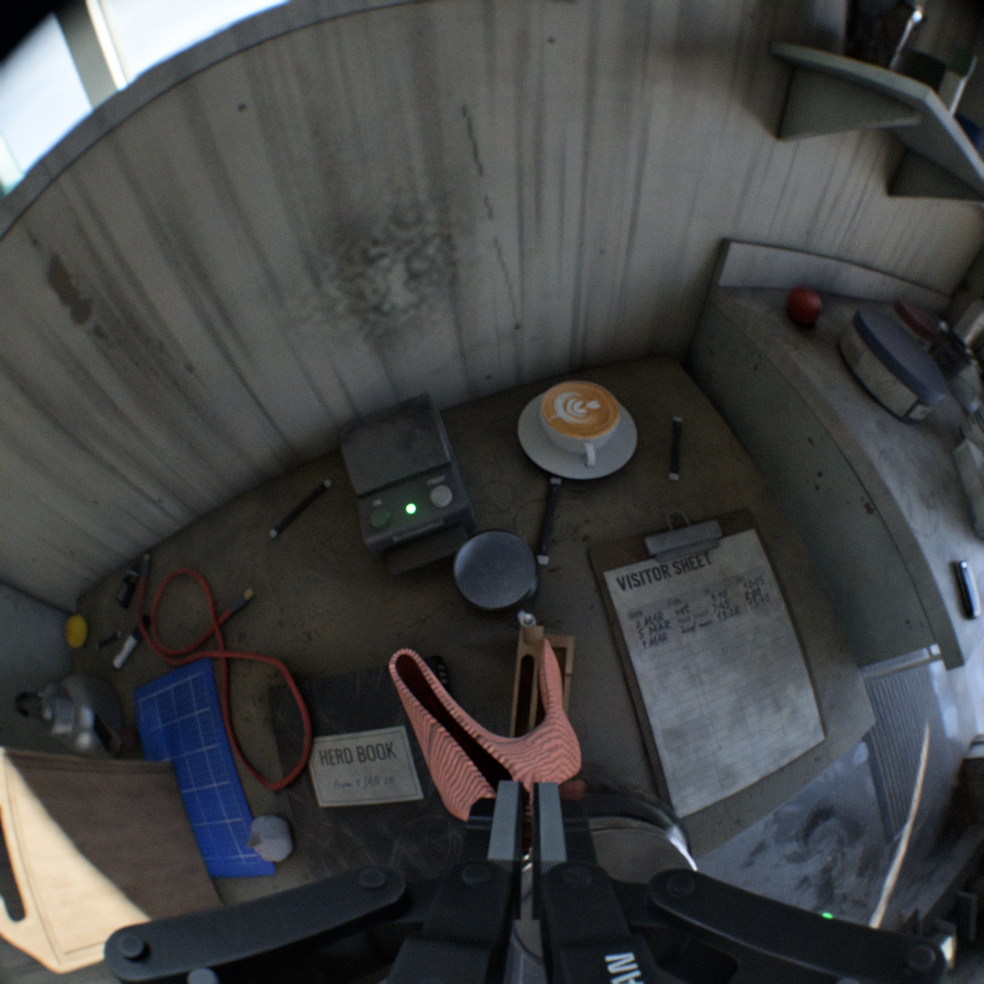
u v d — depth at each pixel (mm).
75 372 179
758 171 277
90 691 290
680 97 187
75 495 284
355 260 293
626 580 429
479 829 76
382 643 408
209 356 293
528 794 92
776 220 355
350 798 312
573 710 380
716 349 524
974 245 325
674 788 337
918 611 297
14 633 244
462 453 504
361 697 356
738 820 319
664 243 384
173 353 260
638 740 365
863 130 168
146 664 380
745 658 389
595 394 470
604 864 158
